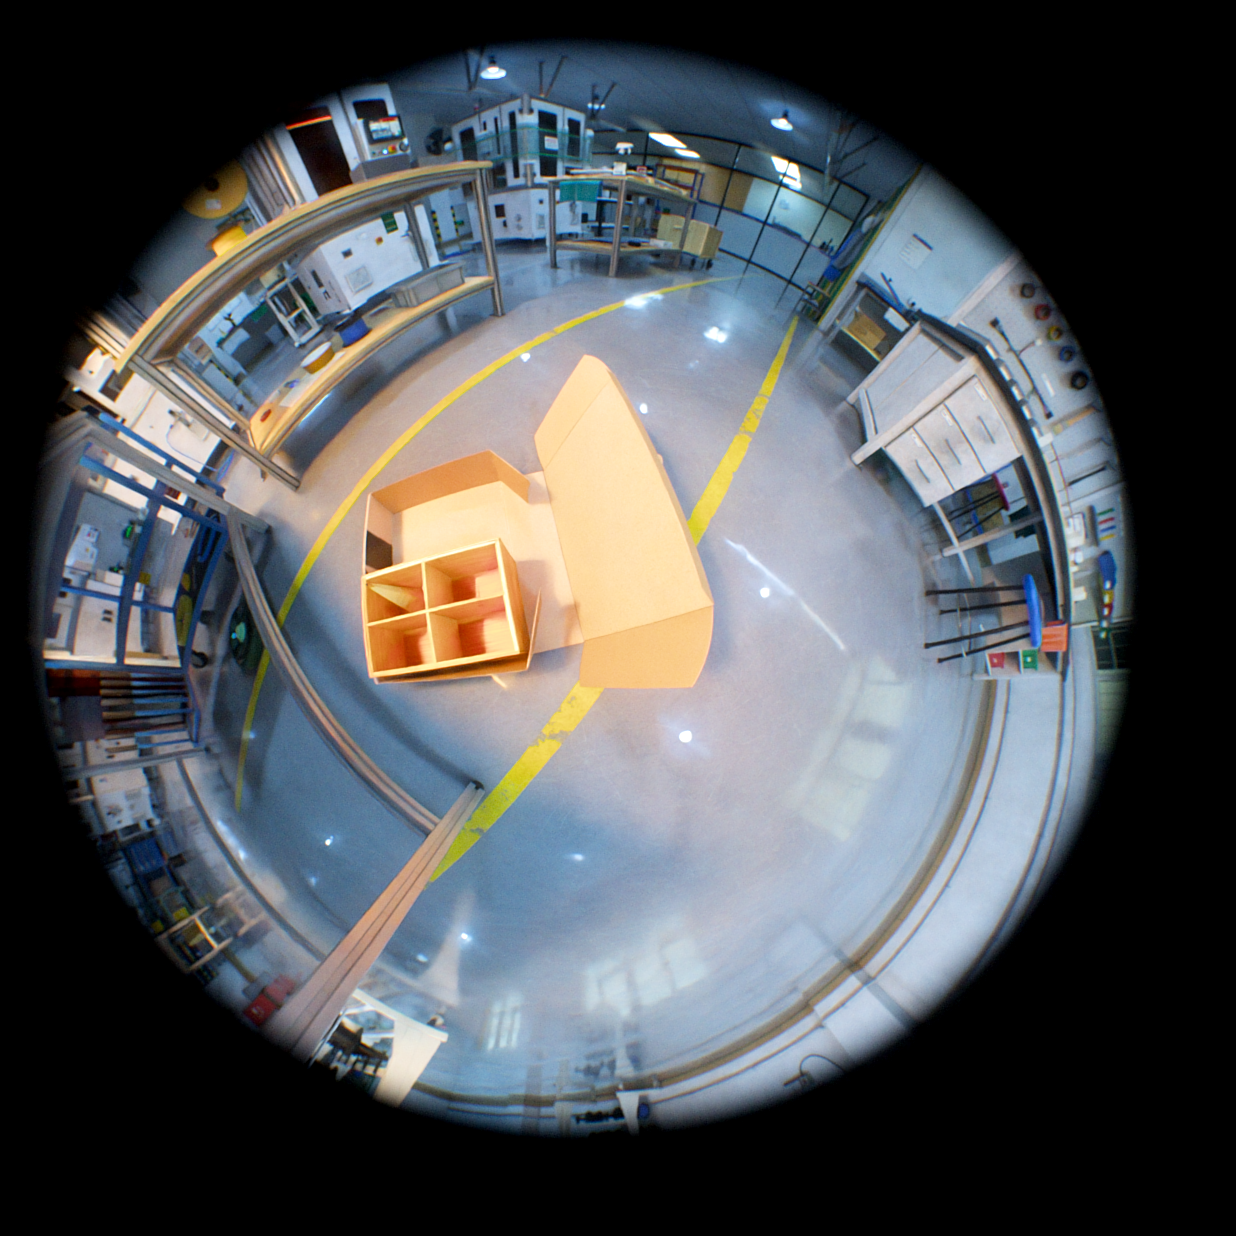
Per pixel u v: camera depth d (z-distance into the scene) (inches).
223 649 18.68
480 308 35.14
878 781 17.77
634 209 30.58
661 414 27.67
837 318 38.97
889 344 28.27
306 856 12.71
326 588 22.01
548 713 20.64
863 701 20.84
